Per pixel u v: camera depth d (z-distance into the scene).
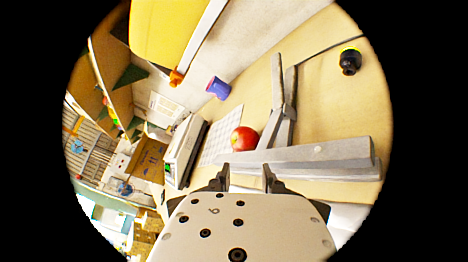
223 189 0.145
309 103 0.272
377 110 0.163
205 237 0.067
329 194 0.176
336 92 0.231
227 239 0.065
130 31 0.404
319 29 0.335
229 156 0.301
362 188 0.145
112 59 0.602
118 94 0.916
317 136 0.229
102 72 0.574
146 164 0.990
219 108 0.728
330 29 0.299
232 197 0.104
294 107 0.293
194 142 0.657
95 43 0.409
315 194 0.191
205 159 0.573
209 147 0.597
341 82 0.229
